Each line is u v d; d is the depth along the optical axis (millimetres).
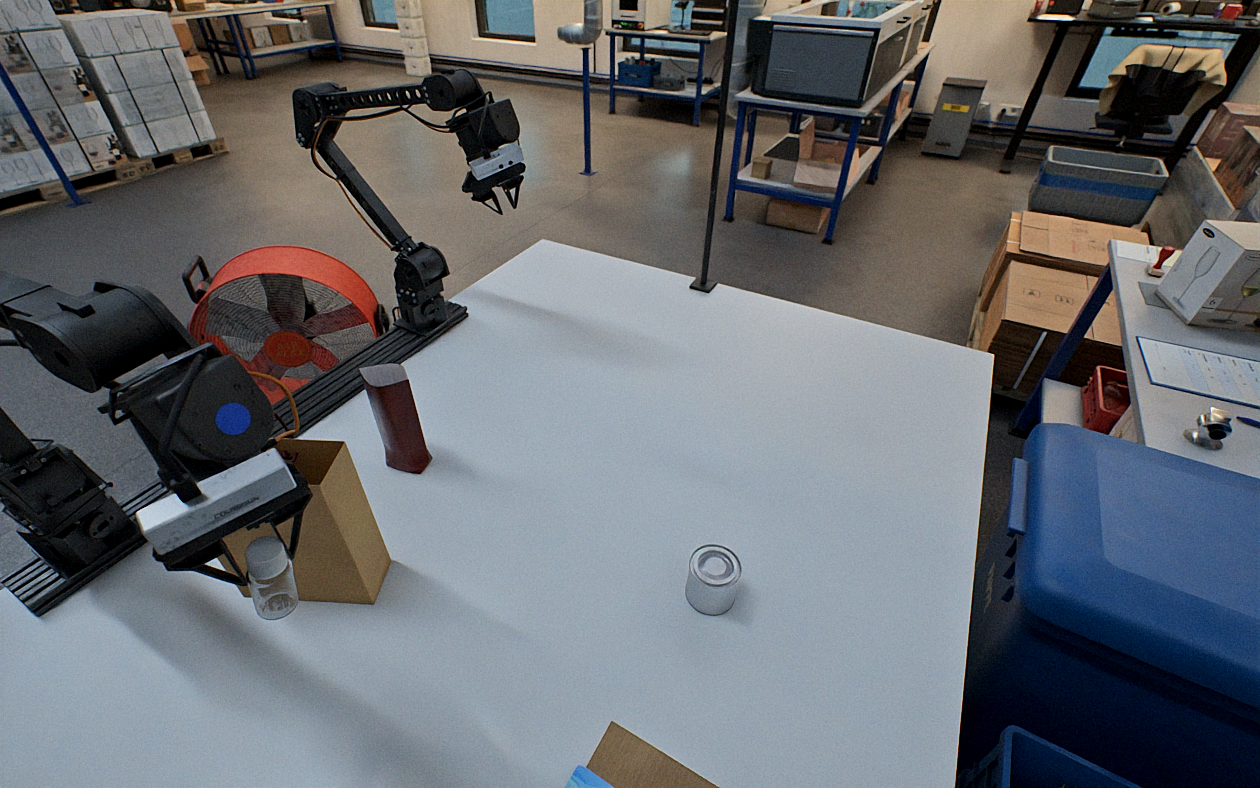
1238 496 1019
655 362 1376
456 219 4260
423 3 8026
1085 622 884
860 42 3250
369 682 794
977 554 1995
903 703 772
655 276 1708
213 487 401
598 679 798
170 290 3446
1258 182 2705
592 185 4803
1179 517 982
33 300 451
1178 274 1630
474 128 1026
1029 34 5050
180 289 3456
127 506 996
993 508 2153
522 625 860
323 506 745
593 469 1108
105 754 725
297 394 1241
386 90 1102
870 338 1454
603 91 7345
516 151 1004
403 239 1333
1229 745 892
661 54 6877
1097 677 947
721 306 1575
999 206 4456
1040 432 1182
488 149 987
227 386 422
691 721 755
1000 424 2514
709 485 1076
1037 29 5009
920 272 3612
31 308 442
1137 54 4205
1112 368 2135
